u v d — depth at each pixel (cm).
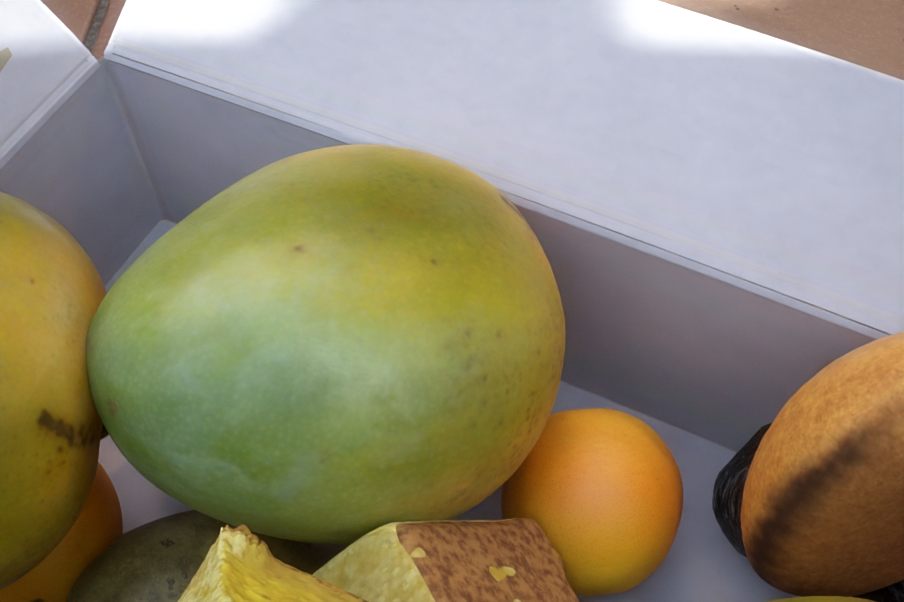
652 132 37.9
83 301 31.9
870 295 35.5
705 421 44.2
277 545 37.3
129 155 48.3
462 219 32.7
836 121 36.3
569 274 40.8
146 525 37.1
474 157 39.4
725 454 44.8
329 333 29.2
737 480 39.7
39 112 42.1
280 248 30.0
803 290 36.1
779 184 36.6
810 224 36.2
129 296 30.4
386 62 40.7
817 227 36.2
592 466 37.5
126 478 44.7
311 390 28.9
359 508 30.6
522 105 39.2
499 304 31.8
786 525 32.6
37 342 29.8
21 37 41.8
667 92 37.9
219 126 44.1
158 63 43.3
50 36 42.6
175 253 30.7
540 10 39.3
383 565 30.5
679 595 41.5
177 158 47.7
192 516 37.0
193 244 30.7
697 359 41.1
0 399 28.8
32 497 30.1
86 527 38.5
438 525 32.2
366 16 41.1
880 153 35.8
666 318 40.1
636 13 38.4
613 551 37.3
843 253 35.9
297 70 41.6
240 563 25.9
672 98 37.8
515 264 33.0
